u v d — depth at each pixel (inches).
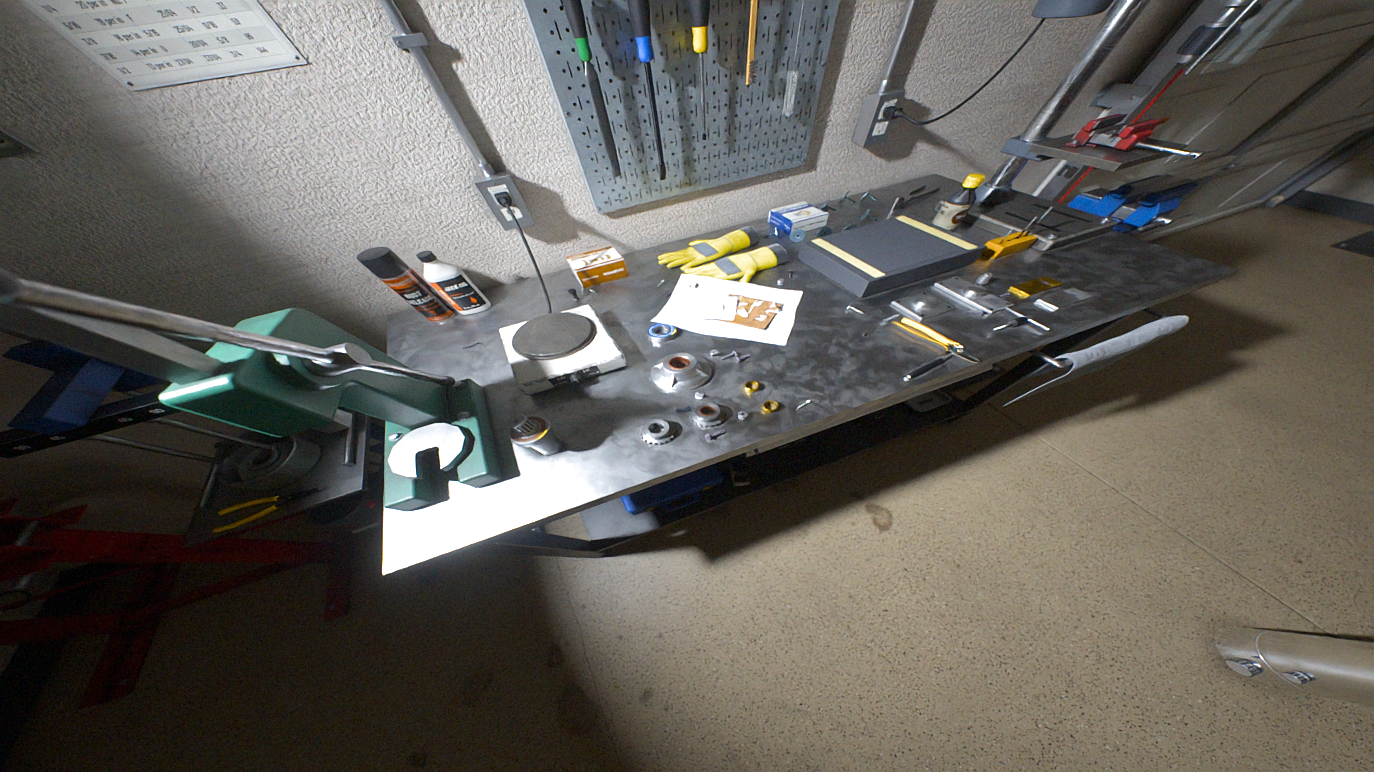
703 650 41.89
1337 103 60.95
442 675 42.57
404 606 47.78
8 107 17.83
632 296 32.58
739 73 26.97
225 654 46.01
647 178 31.37
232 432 40.38
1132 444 53.18
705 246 35.10
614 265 33.01
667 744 37.11
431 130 24.13
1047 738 35.02
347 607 48.02
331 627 46.94
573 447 22.68
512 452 22.85
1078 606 41.42
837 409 22.76
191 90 19.31
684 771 35.76
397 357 29.97
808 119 31.85
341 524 47.61
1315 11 41.15
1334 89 56.81
